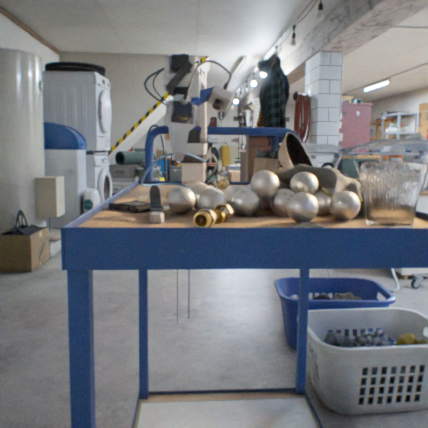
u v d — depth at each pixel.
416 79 9.076
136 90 7.069
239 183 1.341
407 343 1.733
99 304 2.718
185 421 1.258
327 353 1.579
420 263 0.568
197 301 2.798
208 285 3.130
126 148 7.998
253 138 6.295
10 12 4.944
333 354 1.564
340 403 1.610
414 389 1.619
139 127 7.297
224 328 2.381
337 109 5.293
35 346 2.134
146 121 7.366
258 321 2.486
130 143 7.900
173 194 0.707
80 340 0.550
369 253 0.561
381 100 12.436
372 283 2.341
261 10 4.743
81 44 6.428
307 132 5.465
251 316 2.559
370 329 2.074
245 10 4.751
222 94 0.778
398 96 11.428
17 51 3.783
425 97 10.124
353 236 0.557
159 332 2.317
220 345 2.174
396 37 5.777
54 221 4.682
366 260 0.562
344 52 5.263
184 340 2.225
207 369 1.935
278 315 2.580
